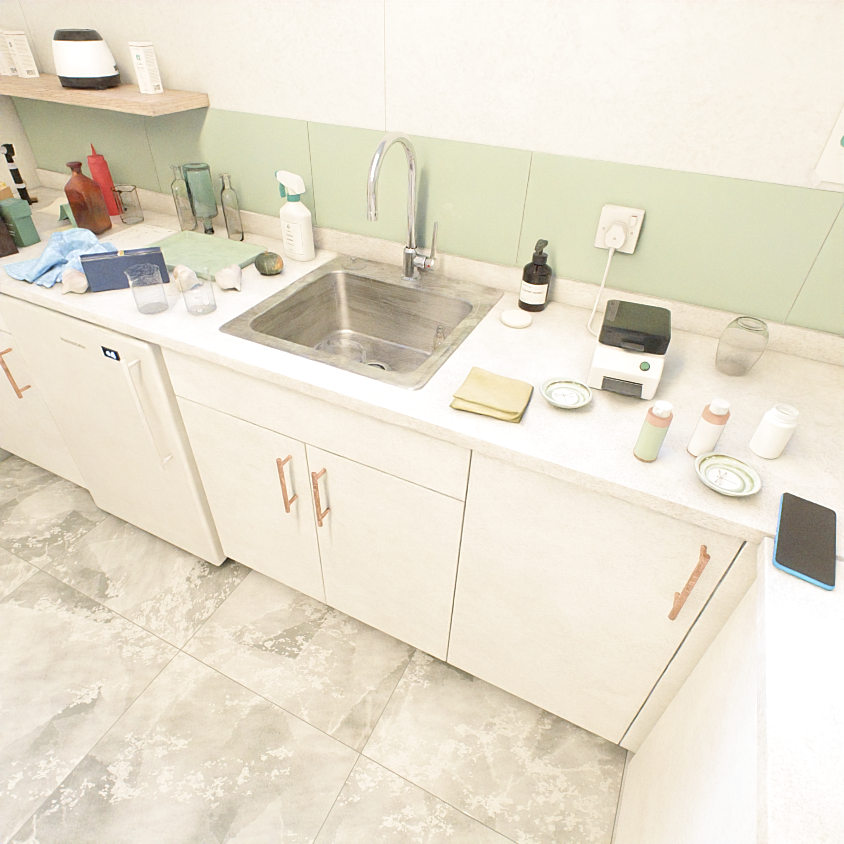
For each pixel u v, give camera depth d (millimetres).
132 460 1580
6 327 1504
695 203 1111
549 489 946
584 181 1181
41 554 1801
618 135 1109
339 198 1473
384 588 1377
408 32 1176
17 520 1911
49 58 1656
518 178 1238
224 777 1310
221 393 1223
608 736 1296
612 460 892
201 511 1574
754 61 956
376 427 1056
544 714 1446
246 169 1556
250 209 1629
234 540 1606
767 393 1059
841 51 902
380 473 1129
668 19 976
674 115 1049
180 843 1207
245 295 1328
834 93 934
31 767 1315
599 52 1047
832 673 618
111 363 1334
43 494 2011
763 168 1034
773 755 549
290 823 1242
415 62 1203
